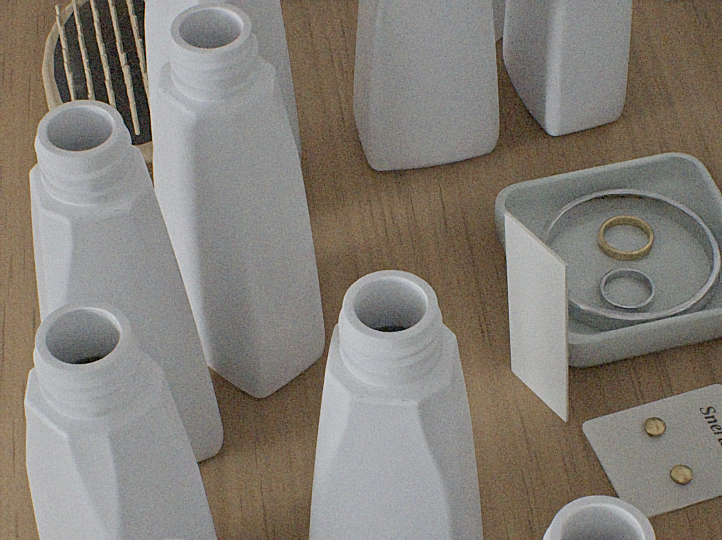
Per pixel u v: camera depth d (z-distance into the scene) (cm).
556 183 67.8
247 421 62.5
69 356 47.3
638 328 62.7
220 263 58.2
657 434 61.5
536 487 60.4
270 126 55.5
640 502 59.8
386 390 46.7
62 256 52.2
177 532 50.0
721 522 59.4
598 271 66.5
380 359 45.8
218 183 55.6
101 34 73.7
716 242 66.1
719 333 64.0
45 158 50.6
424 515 50.1
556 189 68.1
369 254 67.7
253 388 62.2
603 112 71.3
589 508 42.0
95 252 52.2
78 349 47.4
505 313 65.7
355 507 50.1
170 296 54.5
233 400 63.1
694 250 67.1
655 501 59.8
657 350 63.9
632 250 67.2
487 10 65.4
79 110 51.6
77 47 73.8
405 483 49.0
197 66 53.3
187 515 50.0
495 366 64.0
